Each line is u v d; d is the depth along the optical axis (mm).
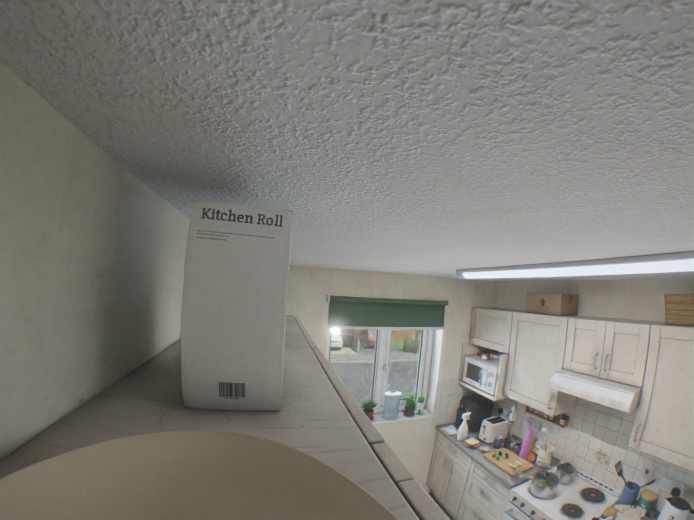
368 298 2288
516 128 171
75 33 78
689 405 654
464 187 304
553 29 81
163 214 424
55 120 139
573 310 1669
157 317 426
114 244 276
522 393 1819
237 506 124
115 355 278
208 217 275
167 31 97
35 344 140
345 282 2301
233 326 277
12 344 115
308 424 264
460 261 1081
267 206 454
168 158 258
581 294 1707
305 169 293
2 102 84
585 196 262
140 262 353
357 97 164
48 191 150
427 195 347
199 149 242
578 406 1539
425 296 2479
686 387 694
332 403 325
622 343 1120
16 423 104
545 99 131
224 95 161
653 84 82
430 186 314
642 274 985
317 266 2085
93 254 232
